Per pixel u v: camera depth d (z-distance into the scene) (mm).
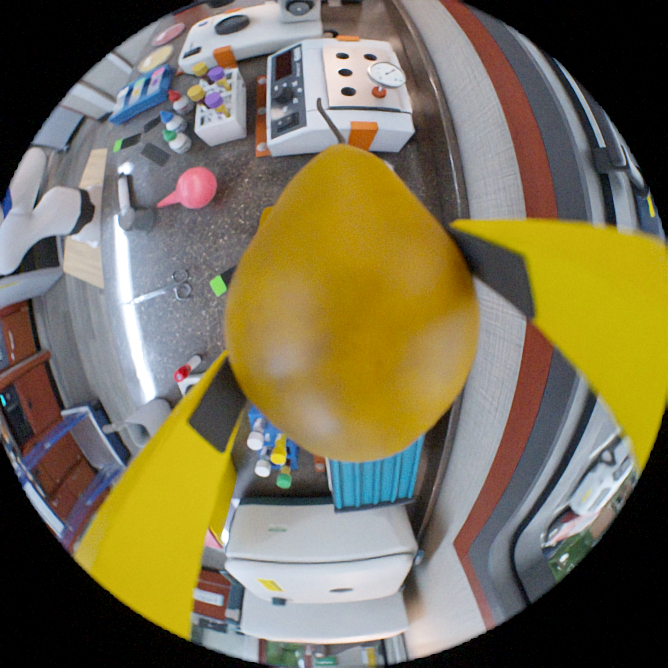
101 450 1313
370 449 51
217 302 373
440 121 269
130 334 378
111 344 1294
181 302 370
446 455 395
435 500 431
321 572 282
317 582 294
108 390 1375
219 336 385
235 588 415
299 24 205
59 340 1262
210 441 50
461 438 366
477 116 208
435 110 269
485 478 275
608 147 56
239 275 51
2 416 476
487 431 290
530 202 174
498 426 265
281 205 53
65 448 1210
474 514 273
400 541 327
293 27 207
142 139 291
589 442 146
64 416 1239
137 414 343
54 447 1063
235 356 51
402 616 306
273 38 215
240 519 394
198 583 1737
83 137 874
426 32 191
